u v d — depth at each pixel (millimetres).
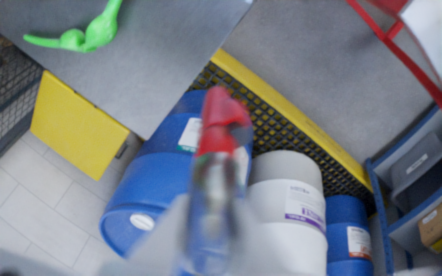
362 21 1087
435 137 1053
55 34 514
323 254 964
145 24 459
